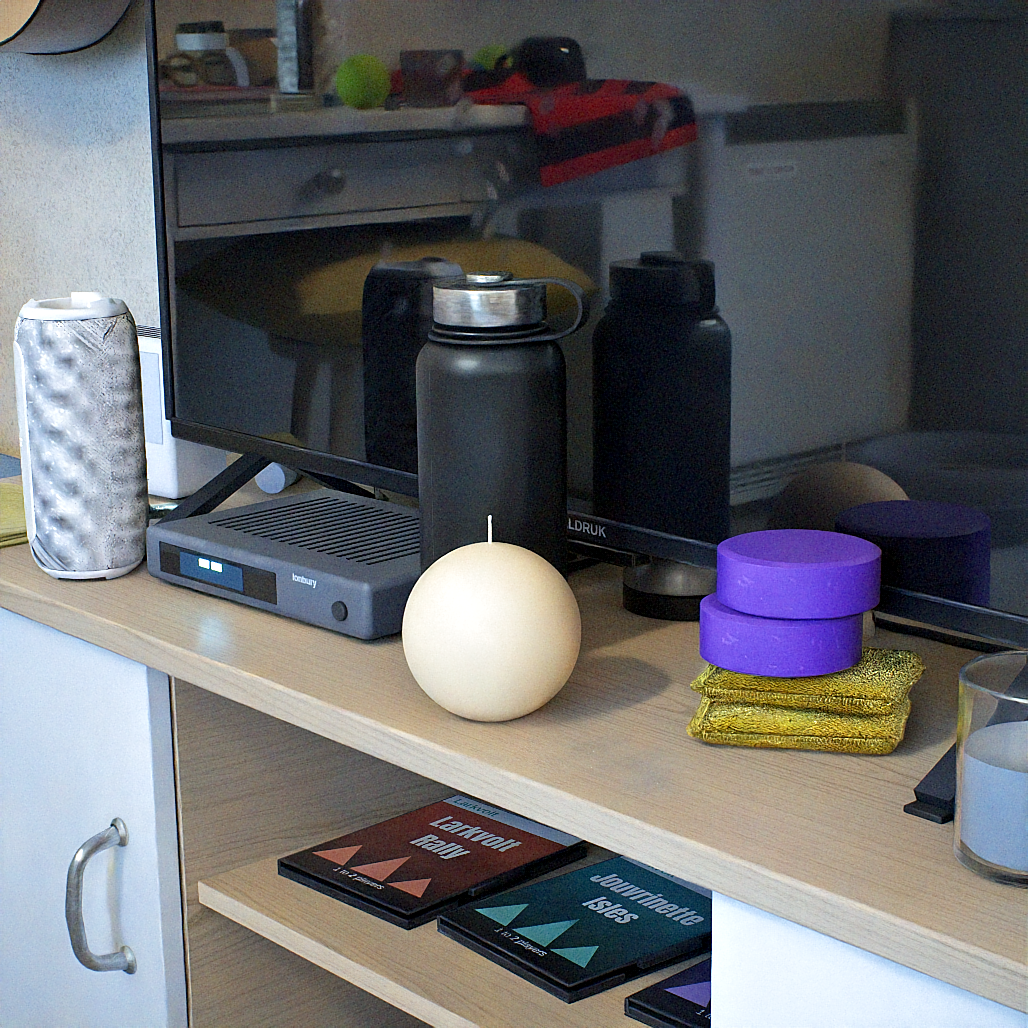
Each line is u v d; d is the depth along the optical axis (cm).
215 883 143.4
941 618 113.9
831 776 108.6
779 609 110.4
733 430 123.0
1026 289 106.2
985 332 108.5
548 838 147.1
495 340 122.8
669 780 108.4
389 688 123.9
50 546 147.0
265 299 156.2
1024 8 103.5
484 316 122.7
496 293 122.4
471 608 113.6
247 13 151.9
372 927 136.1
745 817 103.2
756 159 118.2
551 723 117.4
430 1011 125.9
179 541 144.2
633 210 126.1
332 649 131.8
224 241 158.9
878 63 110.7
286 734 147.0
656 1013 122.3
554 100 129.6
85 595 145.0
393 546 140.2
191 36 157.7
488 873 141.2
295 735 147.6
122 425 146.0
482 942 132.1
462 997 126.2
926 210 110.0
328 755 149.9
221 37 154.8
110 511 146.6
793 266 117.4
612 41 125.0
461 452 123.8
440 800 158.0
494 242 135.9
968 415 110.2
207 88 157.2
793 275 117.6
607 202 127.6
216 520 148.2
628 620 137.3
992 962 87.7
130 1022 148.3
